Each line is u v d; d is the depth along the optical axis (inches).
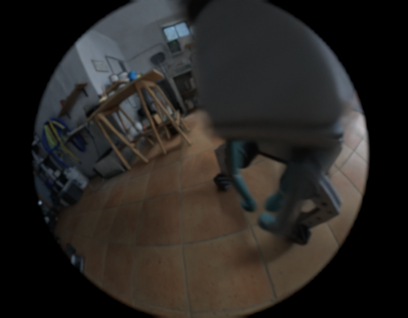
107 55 36.83
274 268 7.39
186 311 4.86
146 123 69.23
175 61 70.79
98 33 22.29
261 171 20.87
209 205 19.49
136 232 18.64
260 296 4.80
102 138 46.54
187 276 10.09
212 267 10.61
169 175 30.83
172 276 10.32
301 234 7.29
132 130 37.89
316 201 5.64
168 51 63.94
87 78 25.89
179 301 6.47
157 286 8.79
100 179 51.19
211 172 26.09
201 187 23.61
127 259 13.30
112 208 27.26
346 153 11.65
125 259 13.29
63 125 31.02
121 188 34.60
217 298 6.34
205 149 34.67
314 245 6.59
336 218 6.73
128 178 38.36
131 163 48.62
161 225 18.90
